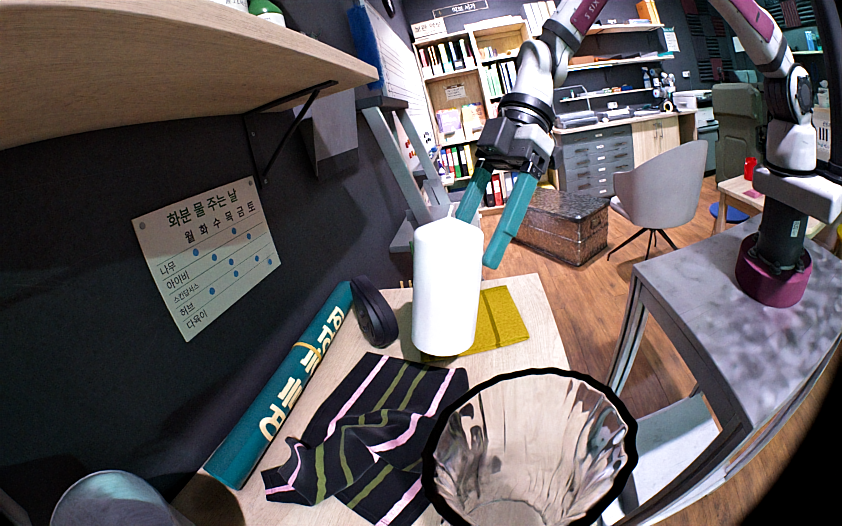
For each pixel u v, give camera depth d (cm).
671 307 24.2
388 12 178.3
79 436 8.6
